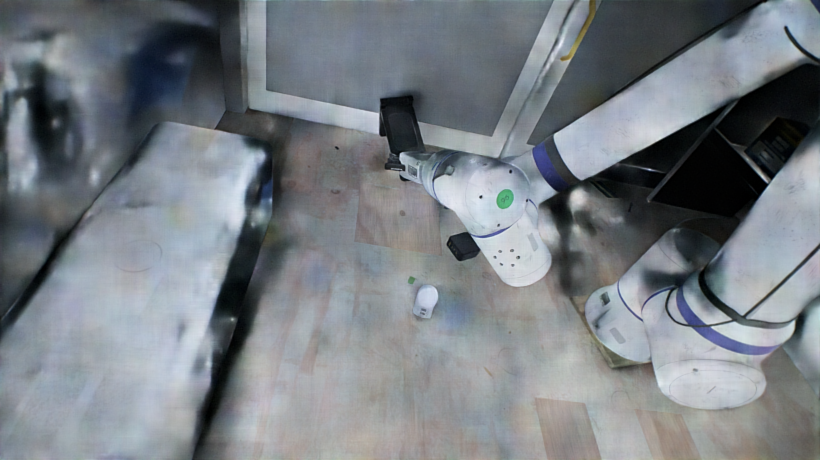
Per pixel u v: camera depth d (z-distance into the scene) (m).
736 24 0.561
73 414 0.469
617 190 1.517
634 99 0.636
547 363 0.938
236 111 1.343
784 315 0.611
